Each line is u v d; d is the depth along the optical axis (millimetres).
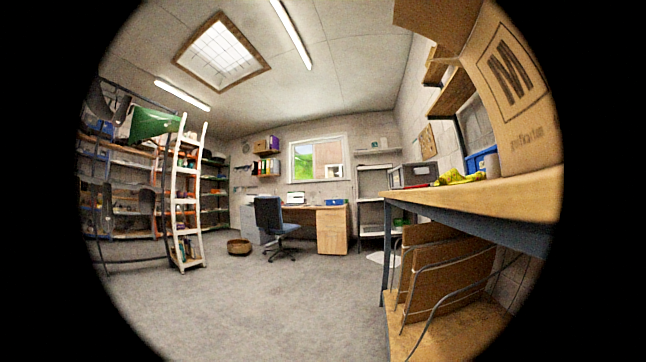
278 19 883
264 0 633
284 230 1714
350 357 312
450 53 504
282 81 1850
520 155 54
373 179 2549
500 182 56
